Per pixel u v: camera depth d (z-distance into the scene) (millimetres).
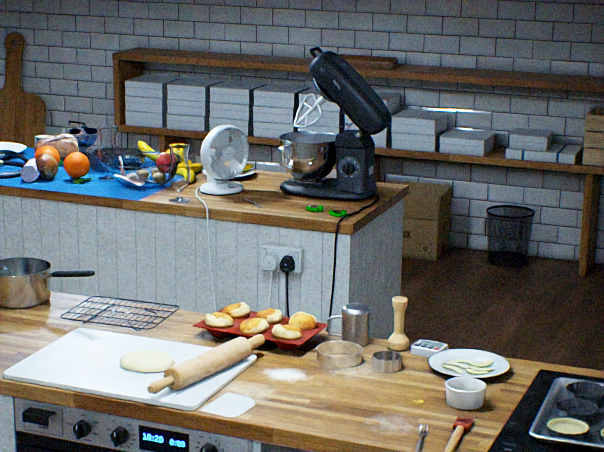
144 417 2998
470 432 2854
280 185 4954
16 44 8391
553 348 6043
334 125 7439
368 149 4808
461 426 2852
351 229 4519
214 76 7949
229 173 4959
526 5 7123
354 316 3327
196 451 2983
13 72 8419
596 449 2755
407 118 7255
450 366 3199
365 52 7542
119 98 7903
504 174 7412
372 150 4851
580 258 7089
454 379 3031
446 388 2990
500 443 2791
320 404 2998
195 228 4770
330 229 4549
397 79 7510
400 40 7444
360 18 7502
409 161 7608
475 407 2972
